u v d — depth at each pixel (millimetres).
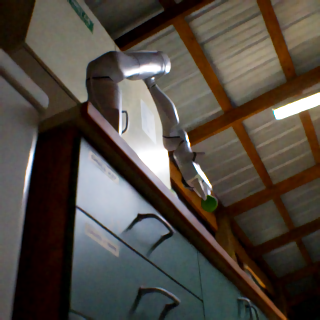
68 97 1555
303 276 6193
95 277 768
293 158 4292
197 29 2994
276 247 5286
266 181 4429
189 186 1559
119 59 1186
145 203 1091
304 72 3468
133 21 2858
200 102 3515
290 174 4511
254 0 2896
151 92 1609
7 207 662
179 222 1276
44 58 1435
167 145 1688
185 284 1154
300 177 4387
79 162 857
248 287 1724
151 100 2364
